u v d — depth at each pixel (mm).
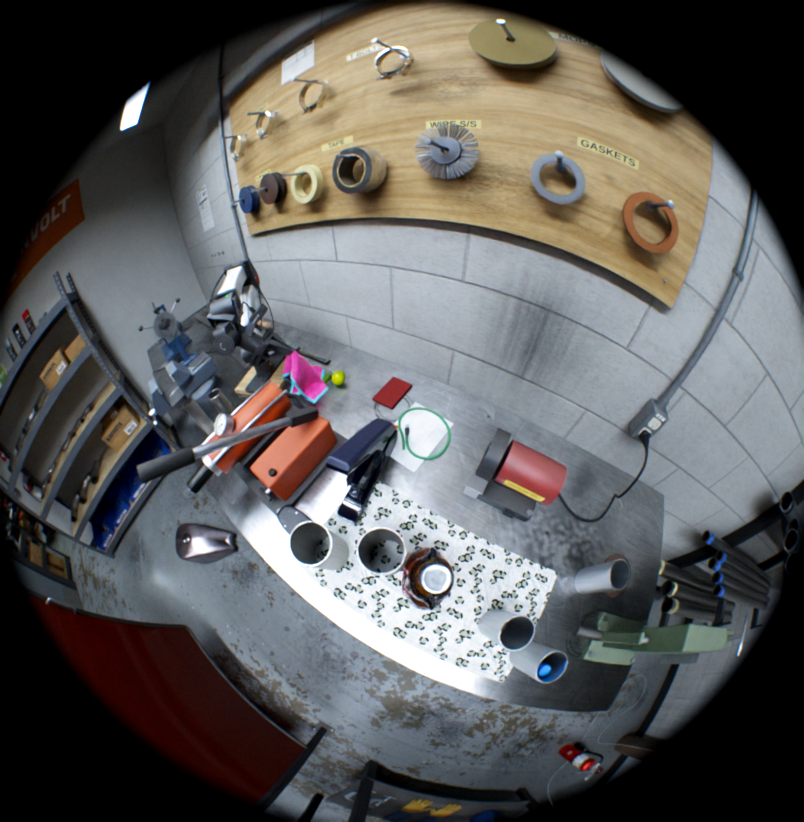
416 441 604
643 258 207
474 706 587
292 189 417
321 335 951
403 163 310
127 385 1094
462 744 394
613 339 362
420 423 639
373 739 444
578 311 379
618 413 453
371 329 769
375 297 661
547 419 616
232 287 473
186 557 883
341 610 361
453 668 280
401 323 683
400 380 728
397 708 609
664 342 277
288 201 491
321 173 373
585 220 235
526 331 487
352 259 596
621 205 170
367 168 302
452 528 467
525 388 595
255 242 723
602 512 451
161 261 951
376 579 403
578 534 429
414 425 635
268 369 730
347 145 303
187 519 1216
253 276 601
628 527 411
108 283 604
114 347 874
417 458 574
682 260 147
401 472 553
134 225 549
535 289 407
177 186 582
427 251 476
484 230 374
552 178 212
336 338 909
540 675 193
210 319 459
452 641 318
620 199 163
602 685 162
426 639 324
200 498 1335
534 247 345
